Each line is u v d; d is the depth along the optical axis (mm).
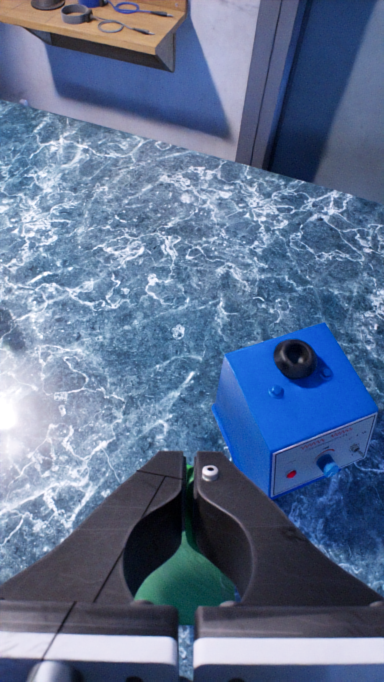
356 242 835
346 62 1187
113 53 1187
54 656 67
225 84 1170
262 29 1019
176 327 715
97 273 765
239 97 1186
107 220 833
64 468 589
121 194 873
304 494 586
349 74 1210
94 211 844
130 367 673
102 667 67
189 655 486
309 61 1219
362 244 833
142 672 68
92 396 645
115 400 644
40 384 651
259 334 715
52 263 772
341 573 93
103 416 630
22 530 546
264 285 769
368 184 1473
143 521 111
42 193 864
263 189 901
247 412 479
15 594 87
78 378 659
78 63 1265
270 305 747
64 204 851
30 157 921
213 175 916
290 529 107
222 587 210
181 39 1110
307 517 570
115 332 704
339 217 869
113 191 876
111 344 692
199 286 761
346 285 778
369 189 1487
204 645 69
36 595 87
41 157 922
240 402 493
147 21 1001
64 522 553
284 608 75
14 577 92
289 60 1132
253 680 68
